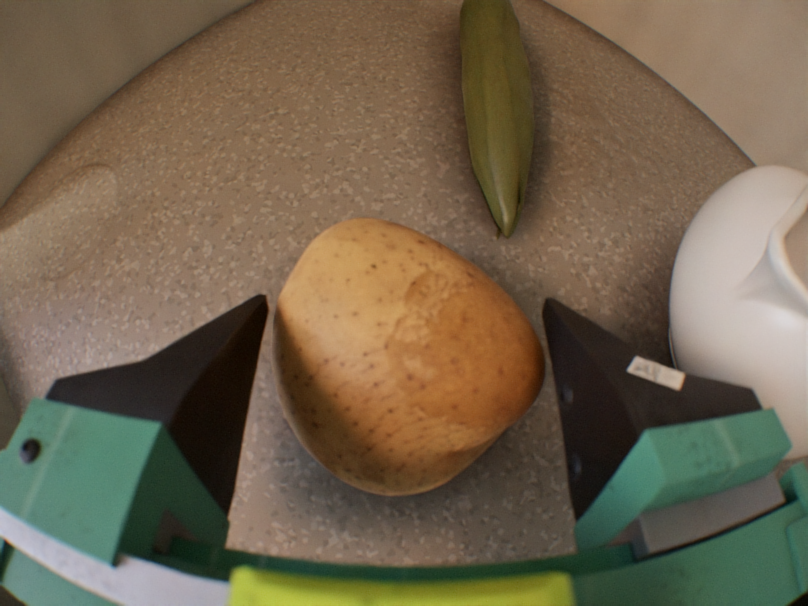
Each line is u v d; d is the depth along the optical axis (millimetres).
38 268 163
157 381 73
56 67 154
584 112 211
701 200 197
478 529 139
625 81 228
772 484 55
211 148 189
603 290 173
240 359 99
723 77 194
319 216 177
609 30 241
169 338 156
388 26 228
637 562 54
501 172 162
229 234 173
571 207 186
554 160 196
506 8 185
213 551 58
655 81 233
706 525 52
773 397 86
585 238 181
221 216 176
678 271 133
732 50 172
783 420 85
